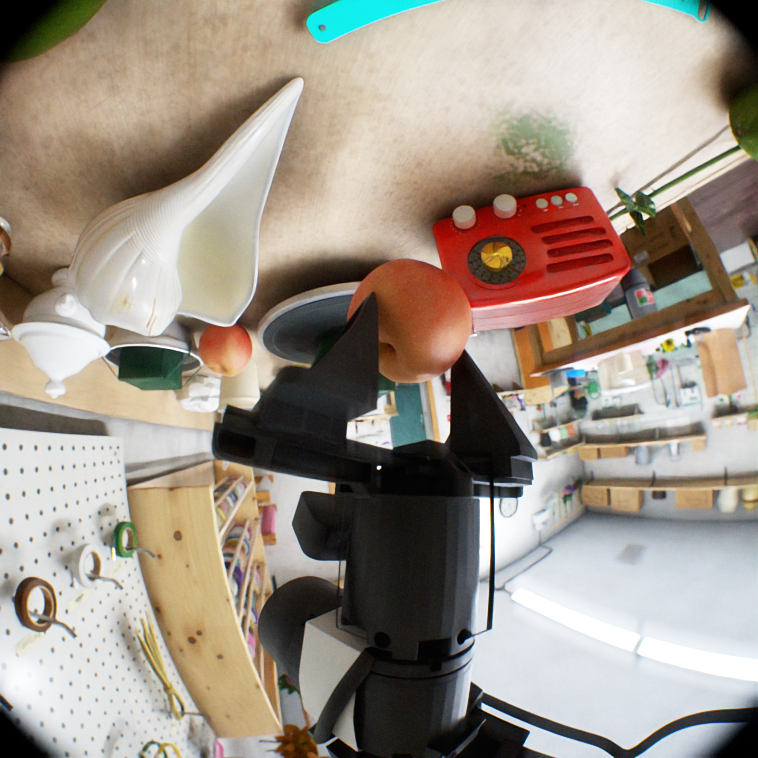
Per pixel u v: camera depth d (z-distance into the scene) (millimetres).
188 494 399
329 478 85
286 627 96
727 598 593
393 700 51
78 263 85
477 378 154
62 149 58
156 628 277
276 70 76
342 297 256
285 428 77
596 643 1011
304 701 64
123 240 95
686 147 84
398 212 199
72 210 101
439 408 2541
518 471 126
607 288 161
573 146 124
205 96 78
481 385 151
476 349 2911
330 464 93
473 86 93
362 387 75
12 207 61
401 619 66
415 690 53
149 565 331
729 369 689
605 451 2853
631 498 2413
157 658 202
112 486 297
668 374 2221
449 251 197
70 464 208
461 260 192
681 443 2040
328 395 69
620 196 151
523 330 3025
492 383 2896
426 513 82
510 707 69
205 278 190
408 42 69
